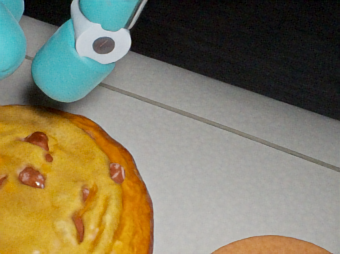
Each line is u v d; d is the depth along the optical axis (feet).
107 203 0.609
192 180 0.695
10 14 0.416
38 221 0.590
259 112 0.766
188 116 0.759
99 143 0.684
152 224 0.631
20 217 0.592
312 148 0.726
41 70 0.465
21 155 0.644
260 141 0.729
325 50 4.084
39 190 0.611
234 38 4.190
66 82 0.462
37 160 0.636
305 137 0.738
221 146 0.728
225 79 3.944
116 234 0.599
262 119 0.758
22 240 0.575
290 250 0.577
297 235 0.645
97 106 0.776
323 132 0.746
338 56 4.044
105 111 0.770
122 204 0.622
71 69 0.454
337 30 4.207
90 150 0.656
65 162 0.639
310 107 3.766
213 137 0.737
